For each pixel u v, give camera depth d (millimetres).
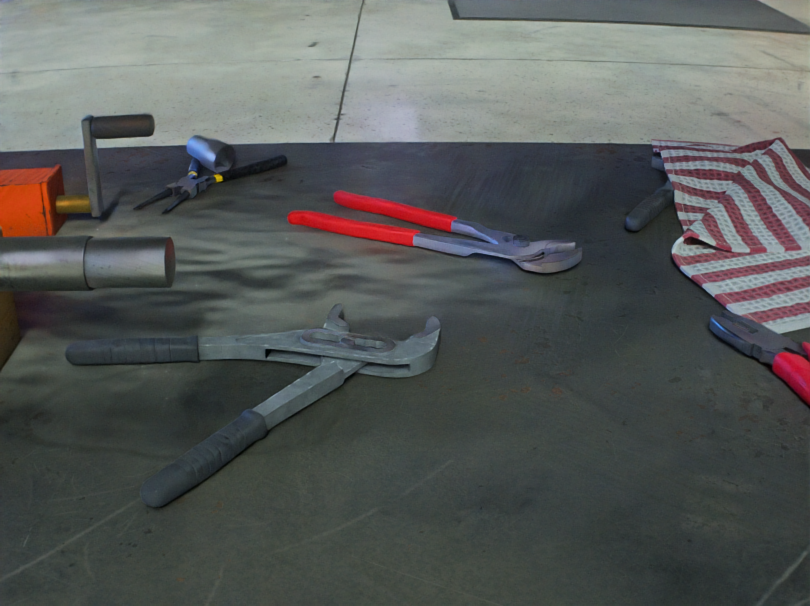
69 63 2450
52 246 568
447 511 497
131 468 527
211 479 520
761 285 727
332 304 711
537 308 705
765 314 686
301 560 462
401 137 1789
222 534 479
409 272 761
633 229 827
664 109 1993
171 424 568
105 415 575
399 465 534
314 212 841
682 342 658
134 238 579
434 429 566
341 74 2245
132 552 463
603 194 920
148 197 915
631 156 1027
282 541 475
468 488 515
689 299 717
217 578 449
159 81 2221
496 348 652
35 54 2587
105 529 478
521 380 615
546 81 2191
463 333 671
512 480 521
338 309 673
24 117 1976
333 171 977
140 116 806
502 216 867
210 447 521
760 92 2164
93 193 827
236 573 452
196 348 625
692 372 621
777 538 468
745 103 2064
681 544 468
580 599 436
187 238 823
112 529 479
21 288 574
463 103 2007
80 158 1030
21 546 462
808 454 534
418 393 601
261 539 476
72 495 503
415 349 621
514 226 846
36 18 3166
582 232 834
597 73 2276
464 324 683
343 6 3128
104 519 486
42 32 2903
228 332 672
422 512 496
